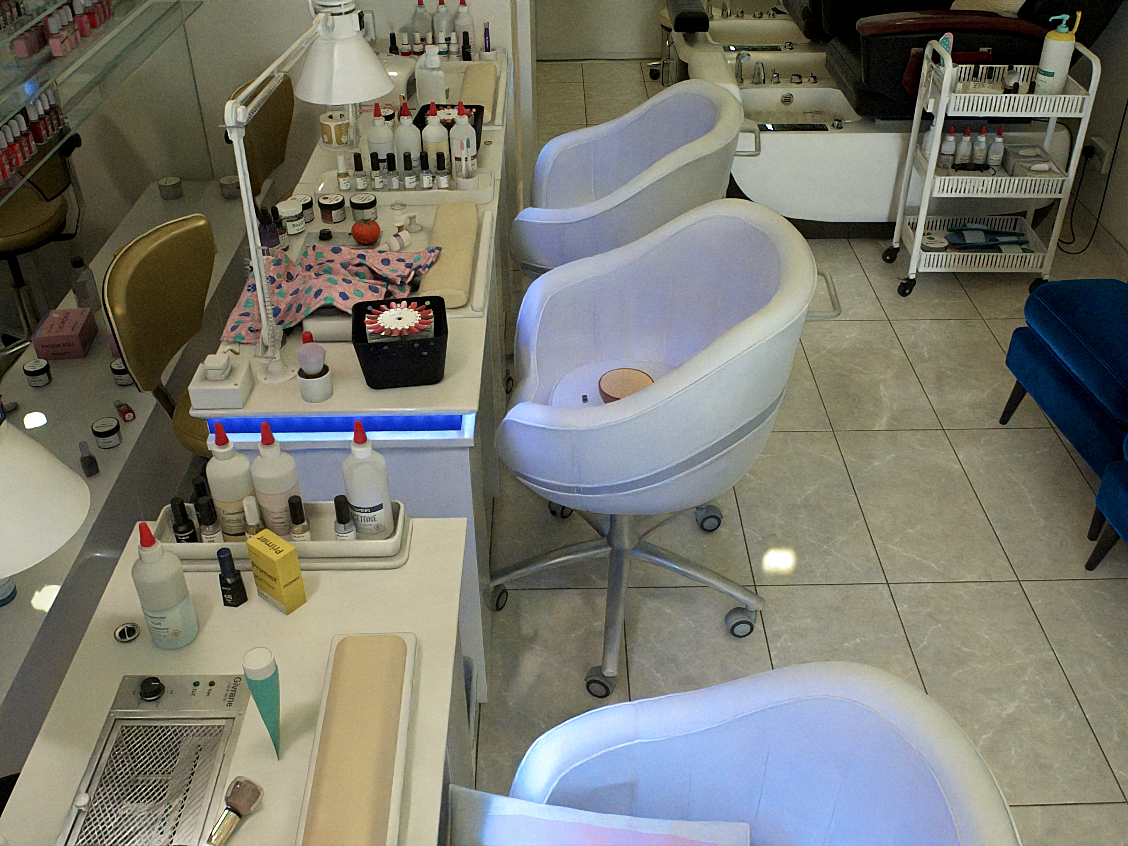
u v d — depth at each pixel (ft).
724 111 8.943
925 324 11.415
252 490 4.668
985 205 12.578
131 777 3.837
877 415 10.068
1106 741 7.017
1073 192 13.500
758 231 6.982
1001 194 11.142
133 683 4.182
